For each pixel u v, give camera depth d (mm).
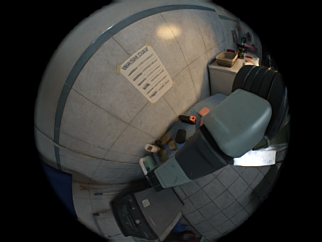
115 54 210
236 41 412
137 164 796
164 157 537
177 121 730
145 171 493
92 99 261
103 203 459
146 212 404
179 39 281
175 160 117
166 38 255
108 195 624
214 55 463
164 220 386
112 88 294
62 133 201
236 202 365
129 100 378
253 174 430
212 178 818
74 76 150
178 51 332
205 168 76
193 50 362
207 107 584
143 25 167
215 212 456
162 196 728
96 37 112
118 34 154
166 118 620
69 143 253
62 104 158
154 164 604
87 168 429
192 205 719
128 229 240
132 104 400
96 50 152
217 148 65
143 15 122
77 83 177
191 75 490
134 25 152
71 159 292
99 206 377
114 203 489
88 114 280
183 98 590
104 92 281
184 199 841
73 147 282
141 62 291
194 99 678
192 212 637
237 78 66
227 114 66
